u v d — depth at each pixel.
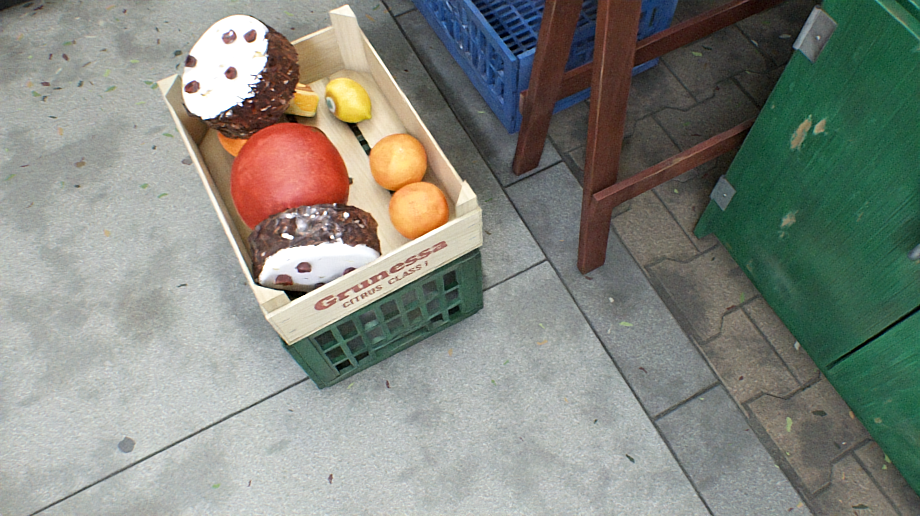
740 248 1.087
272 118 0.907
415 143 0.962
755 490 1.042
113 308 1.180
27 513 1.030
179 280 1.204
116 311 1.178
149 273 1.210
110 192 1.287
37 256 1.226
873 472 1.056
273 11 1.498
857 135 0.768
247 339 1.154
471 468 1.058
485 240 1.239
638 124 1.358
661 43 1.154
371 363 1.121
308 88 1.053
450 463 1.061
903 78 0.682
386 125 1.064
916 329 0.816
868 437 1.080
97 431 1.085
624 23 0.765
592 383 1.119
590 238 1.113
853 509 1.031
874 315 0.872
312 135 0.881
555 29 0.897
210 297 1.189
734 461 1.062
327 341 1.152
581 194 1.283
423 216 0.910
